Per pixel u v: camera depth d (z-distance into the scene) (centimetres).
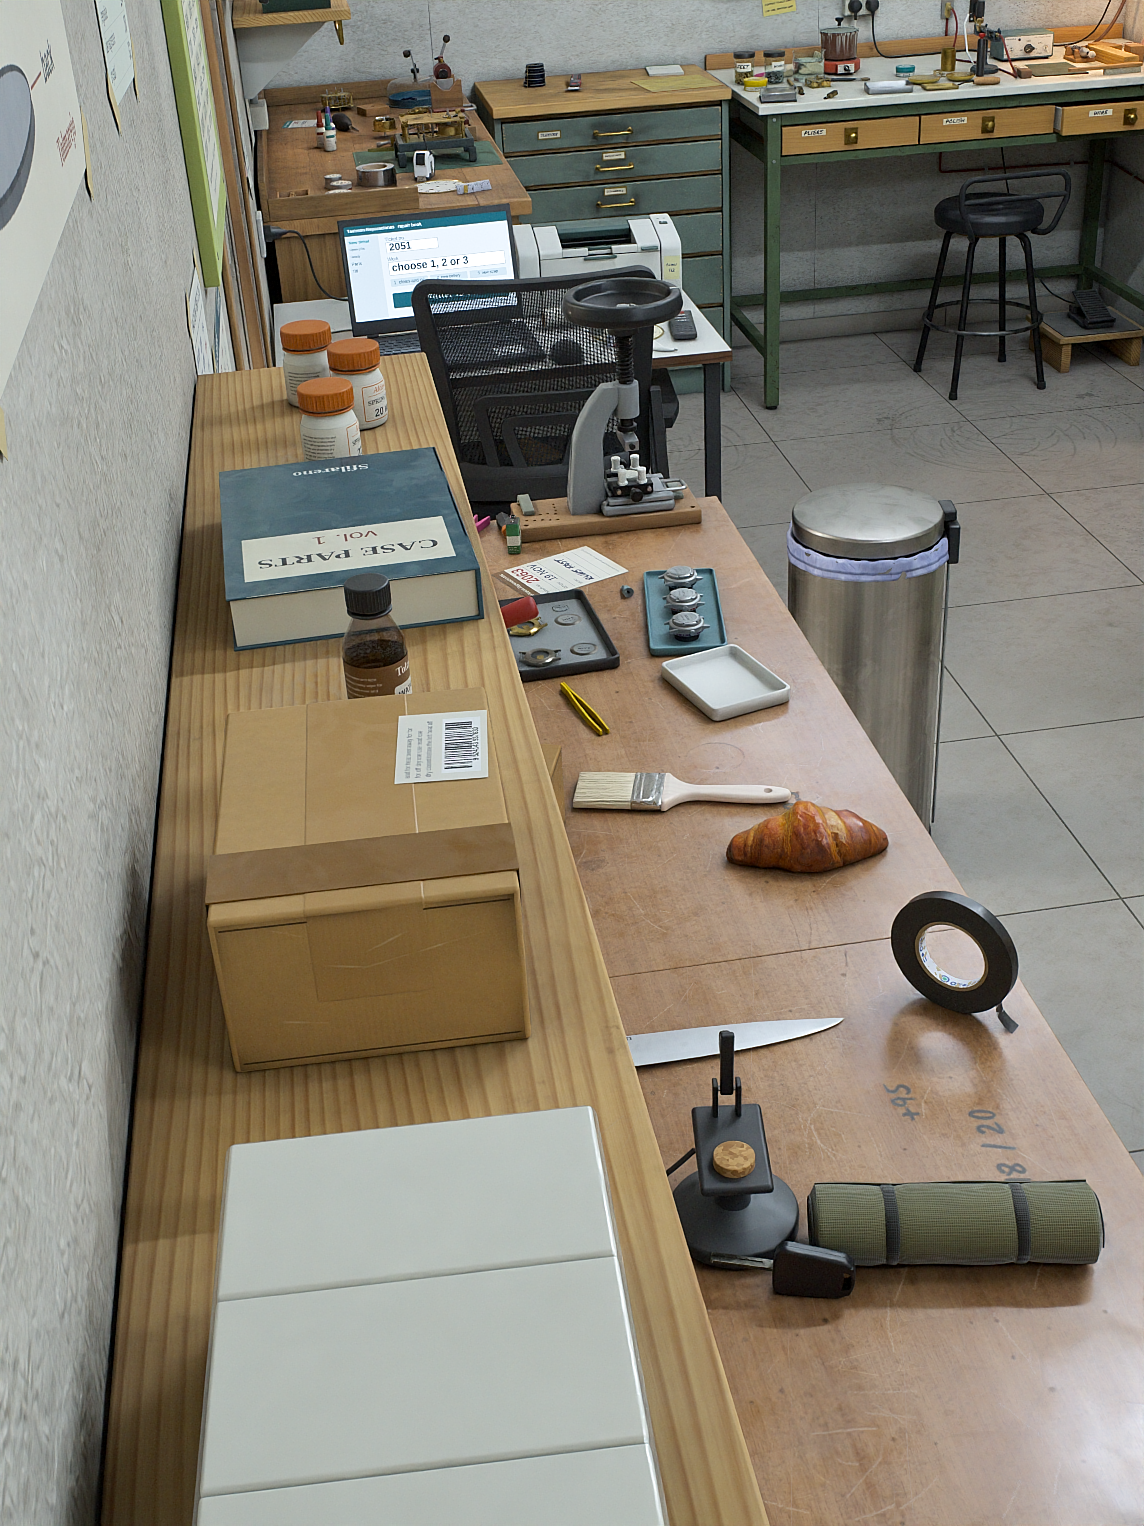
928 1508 106.8
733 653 205.3
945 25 553.8
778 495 477.6
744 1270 124.2
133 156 119.7
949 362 568.3
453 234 363.4
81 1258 56.1
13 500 60.8
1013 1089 139.0
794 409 536.9
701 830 174.2
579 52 540.5
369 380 134.1
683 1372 56.2
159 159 141.4
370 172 423.4
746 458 503.0
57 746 63.4
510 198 406.4
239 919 66.6
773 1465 110.0
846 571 287.0
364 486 116.1
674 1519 51.6
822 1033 146.2
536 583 226.8
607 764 186.3
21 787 56.1
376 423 135.8
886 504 295.7
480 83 535.6
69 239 82.9
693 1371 56.3
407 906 67.1
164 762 92.4
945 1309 120.1
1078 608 408.2
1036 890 311.6
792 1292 121.5
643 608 218.9
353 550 106.9
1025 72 506.2
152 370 114.8
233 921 66.5
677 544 235.6
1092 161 577.3
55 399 72.8
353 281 361.3
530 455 350.5
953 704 371.7
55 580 67.4
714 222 526.2
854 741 187.7
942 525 291.2
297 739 78.3
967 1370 115.6
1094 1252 120.4
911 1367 116.0
